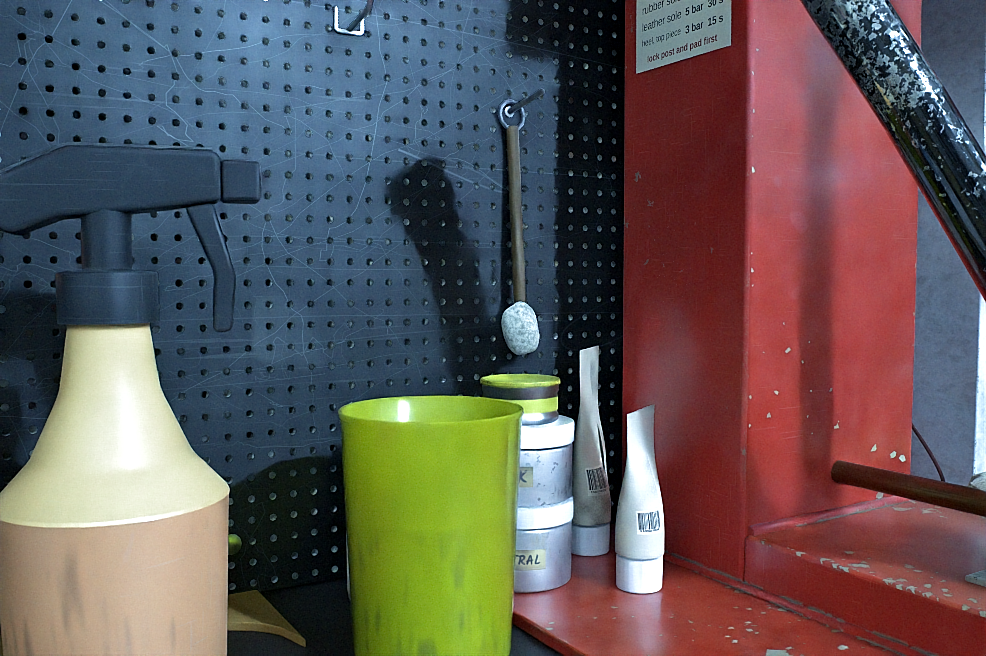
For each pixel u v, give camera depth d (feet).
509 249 1.973
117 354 1.145
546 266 2.026
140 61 1.562
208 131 1.629
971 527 1.717
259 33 1.666
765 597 1.621
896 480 1.673
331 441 1.784
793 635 1.462
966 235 1.226
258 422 1.706
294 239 1.723
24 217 1.120
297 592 1.743
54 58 1.491
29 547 1.063
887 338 1.870
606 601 1.624
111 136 1.544
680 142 1.791
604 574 1.773
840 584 1.488
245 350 1.711
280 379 1.724
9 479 1.513
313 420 1.763
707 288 1.740
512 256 1.937
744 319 1.660
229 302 1.218
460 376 1.938
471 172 1.914
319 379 1.765
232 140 1.652
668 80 1.815
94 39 1.521
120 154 1.152
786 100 1.676
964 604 1.309
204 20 1.614
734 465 1.692
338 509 1.800
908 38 1.210
